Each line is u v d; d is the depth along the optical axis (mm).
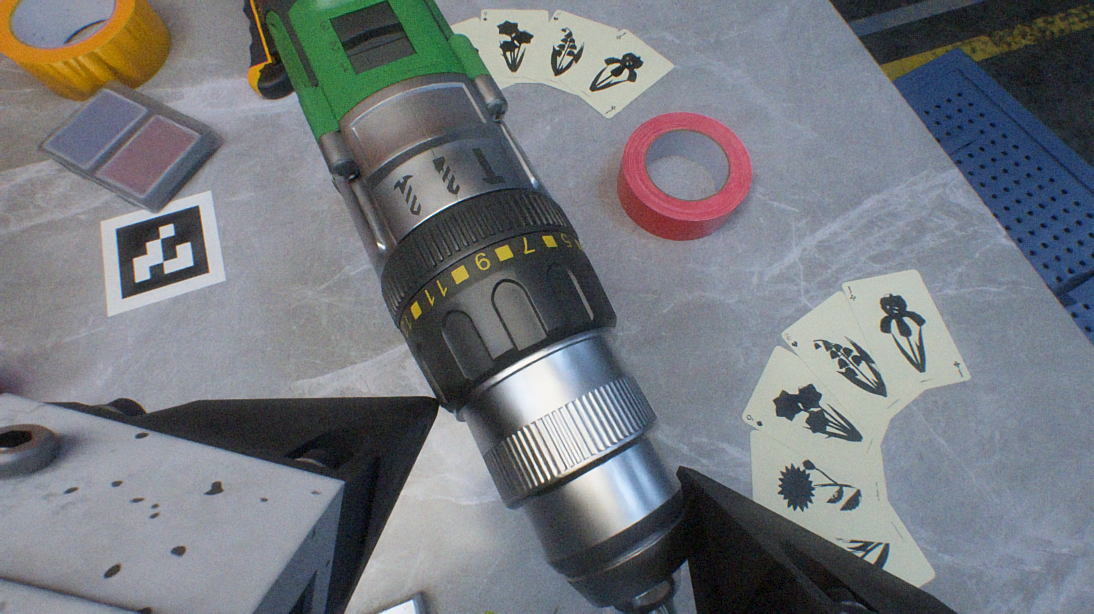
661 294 348
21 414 54
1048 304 350
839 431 316
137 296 340
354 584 82
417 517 296
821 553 88
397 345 332
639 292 348
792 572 74
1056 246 984
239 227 360
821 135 397
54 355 325
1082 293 914
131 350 327
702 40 430
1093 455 315
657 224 349
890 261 360
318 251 354
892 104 409
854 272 356
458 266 107
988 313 347
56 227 357
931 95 1110
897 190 381
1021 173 1042
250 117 393
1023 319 346
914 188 381
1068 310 937
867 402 323
